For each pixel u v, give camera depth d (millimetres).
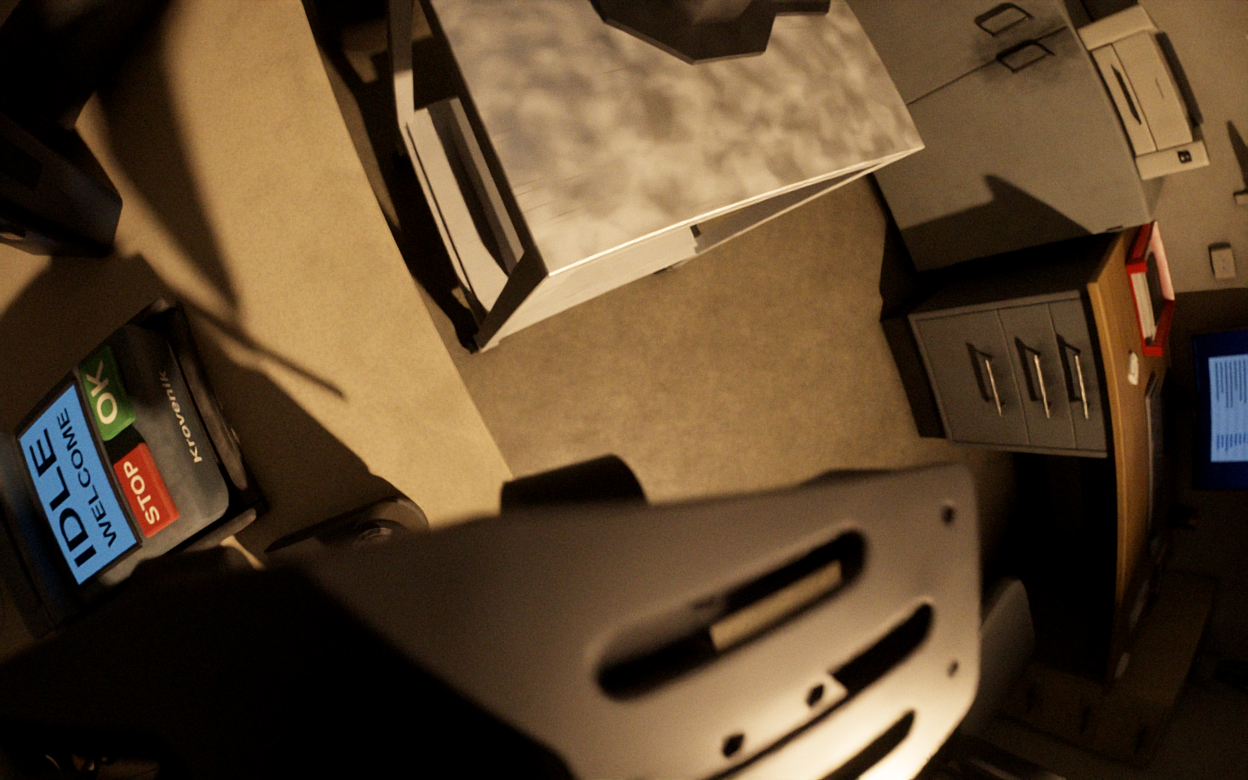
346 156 187
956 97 1006
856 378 1416
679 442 1236
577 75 379
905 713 56
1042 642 1286
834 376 1389
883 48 1104
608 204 385
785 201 739
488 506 205
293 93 178
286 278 180
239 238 172
